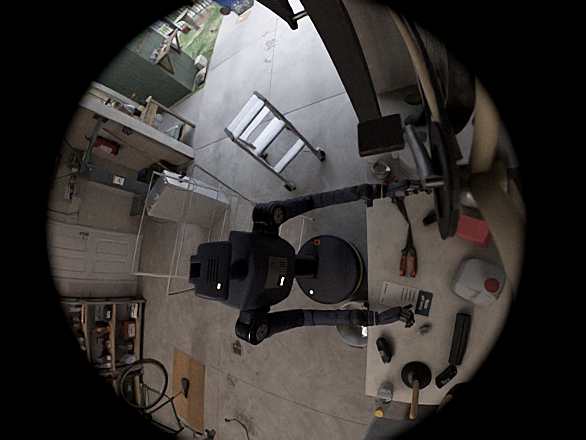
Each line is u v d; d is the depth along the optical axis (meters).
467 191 0.264
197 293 0.576
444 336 0.771
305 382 1.752
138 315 3.289
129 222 3.645
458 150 0.272
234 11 3.604
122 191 3.558
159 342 3.004
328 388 1.641
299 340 1.861
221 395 2.206
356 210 1.810
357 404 1.496
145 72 3.361
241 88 3.043
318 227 1.969
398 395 0.806
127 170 3.642
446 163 0.216
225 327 2.347
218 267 0.593
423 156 0.317
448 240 0.832
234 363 2.191
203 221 2.618
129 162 3.456
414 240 0.905
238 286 0.758
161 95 3.990
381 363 0.875
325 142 2.097
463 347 0.690
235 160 2.778
